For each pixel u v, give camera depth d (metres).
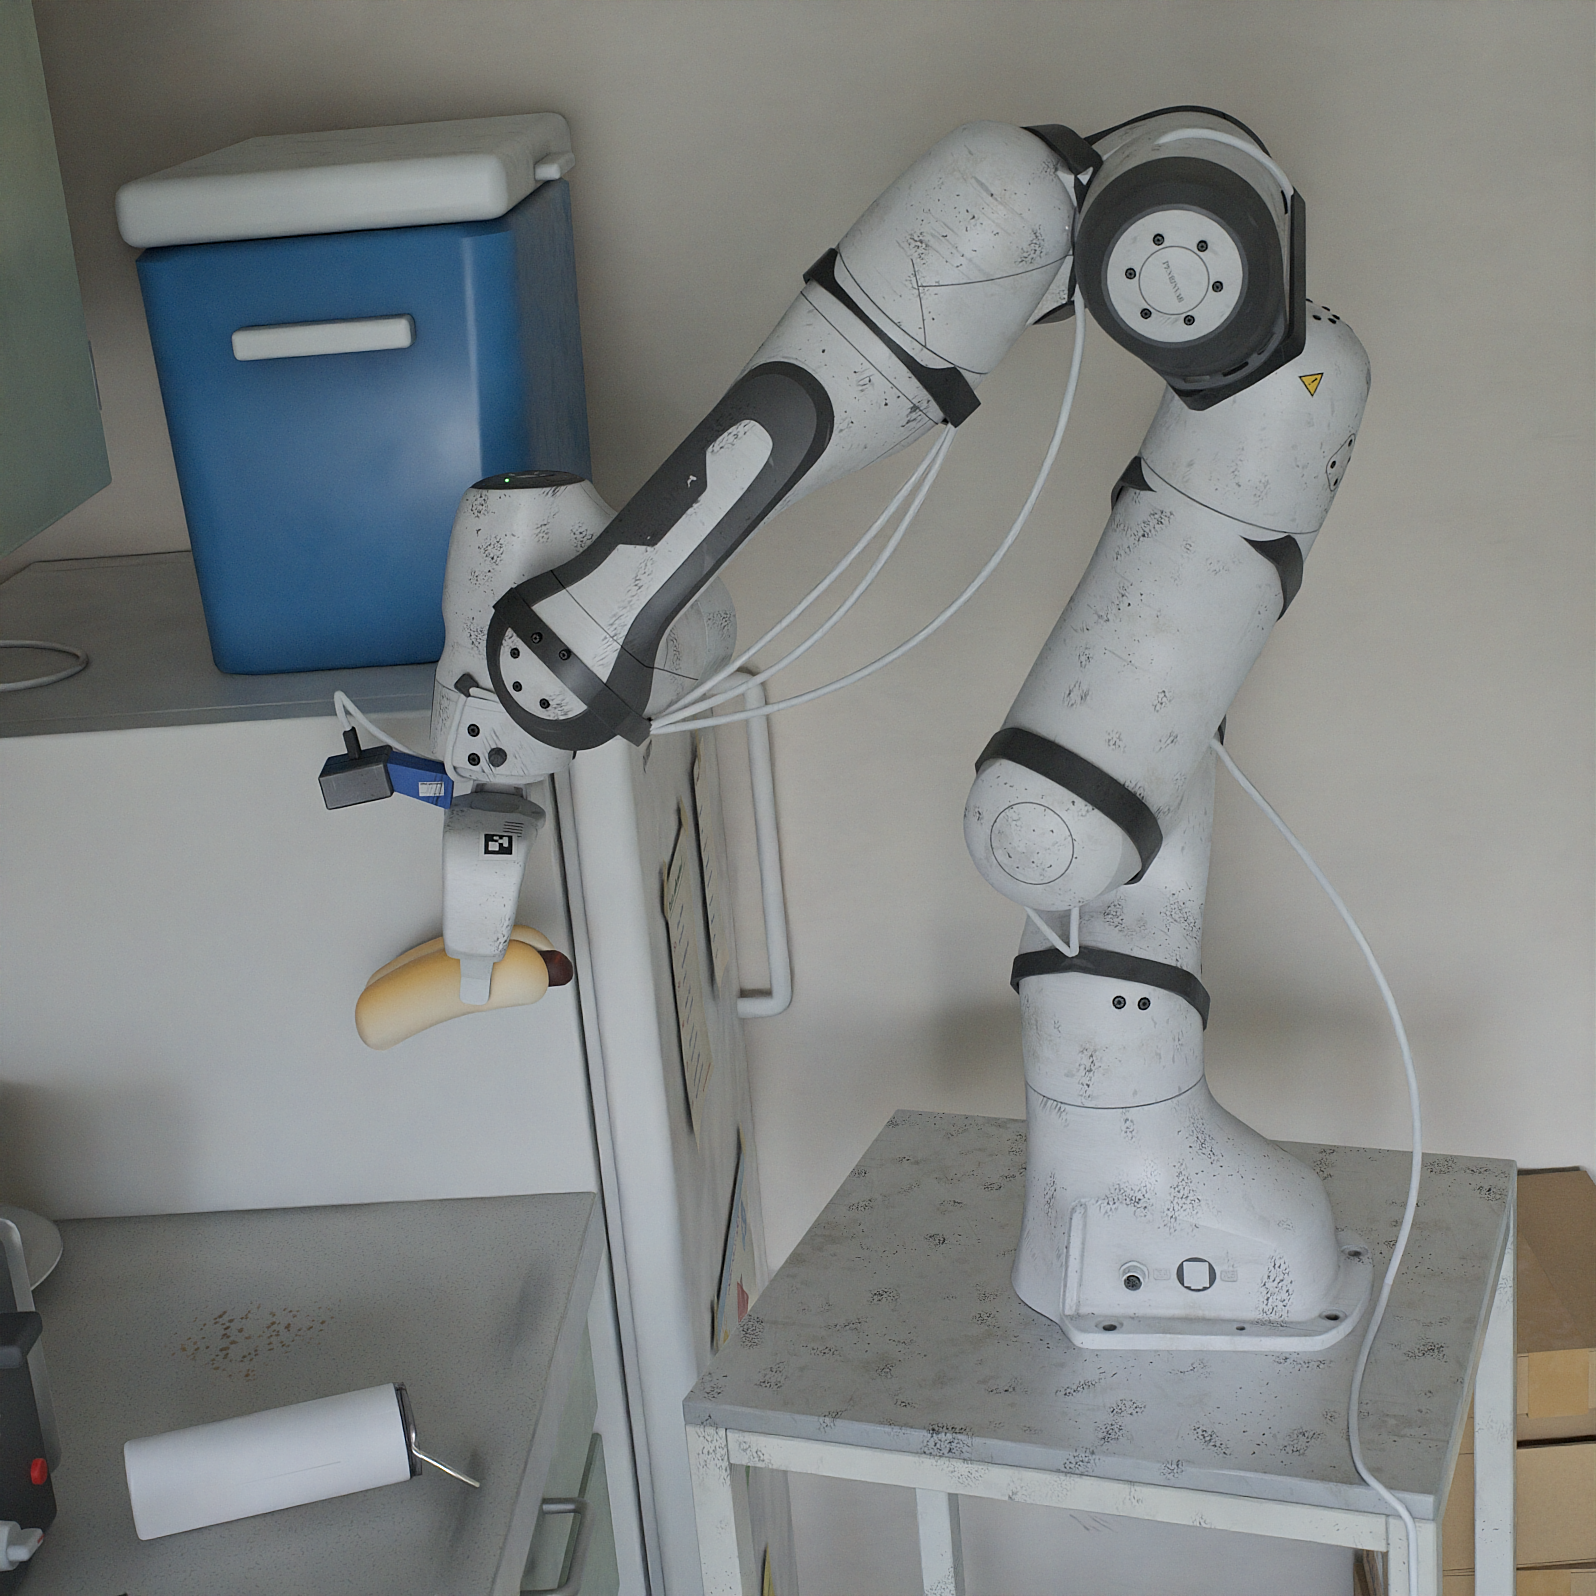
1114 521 1.477
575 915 1.792
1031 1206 1.633
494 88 2.146
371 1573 1.430
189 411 1.792
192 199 1.741
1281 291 1.352
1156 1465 1.464
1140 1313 1.596
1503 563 2.229
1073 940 1.548
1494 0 2.086
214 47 2.146
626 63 2.134
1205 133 1.363
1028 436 2.215
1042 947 1.581
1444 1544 2.155
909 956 2.370
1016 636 2.270
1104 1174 1.582
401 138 1.929
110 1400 1.627
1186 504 1.430
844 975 2.379
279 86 2.154
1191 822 1.573
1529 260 2.149
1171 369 1.364
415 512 1.810
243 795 1.763
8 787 1.770
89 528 2.280
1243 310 1.330
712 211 2.168
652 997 1.801
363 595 1.832
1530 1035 2.364
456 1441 1.549
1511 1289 1.772
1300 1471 1.443
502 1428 1.558
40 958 1.808
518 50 2.135
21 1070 1.836
